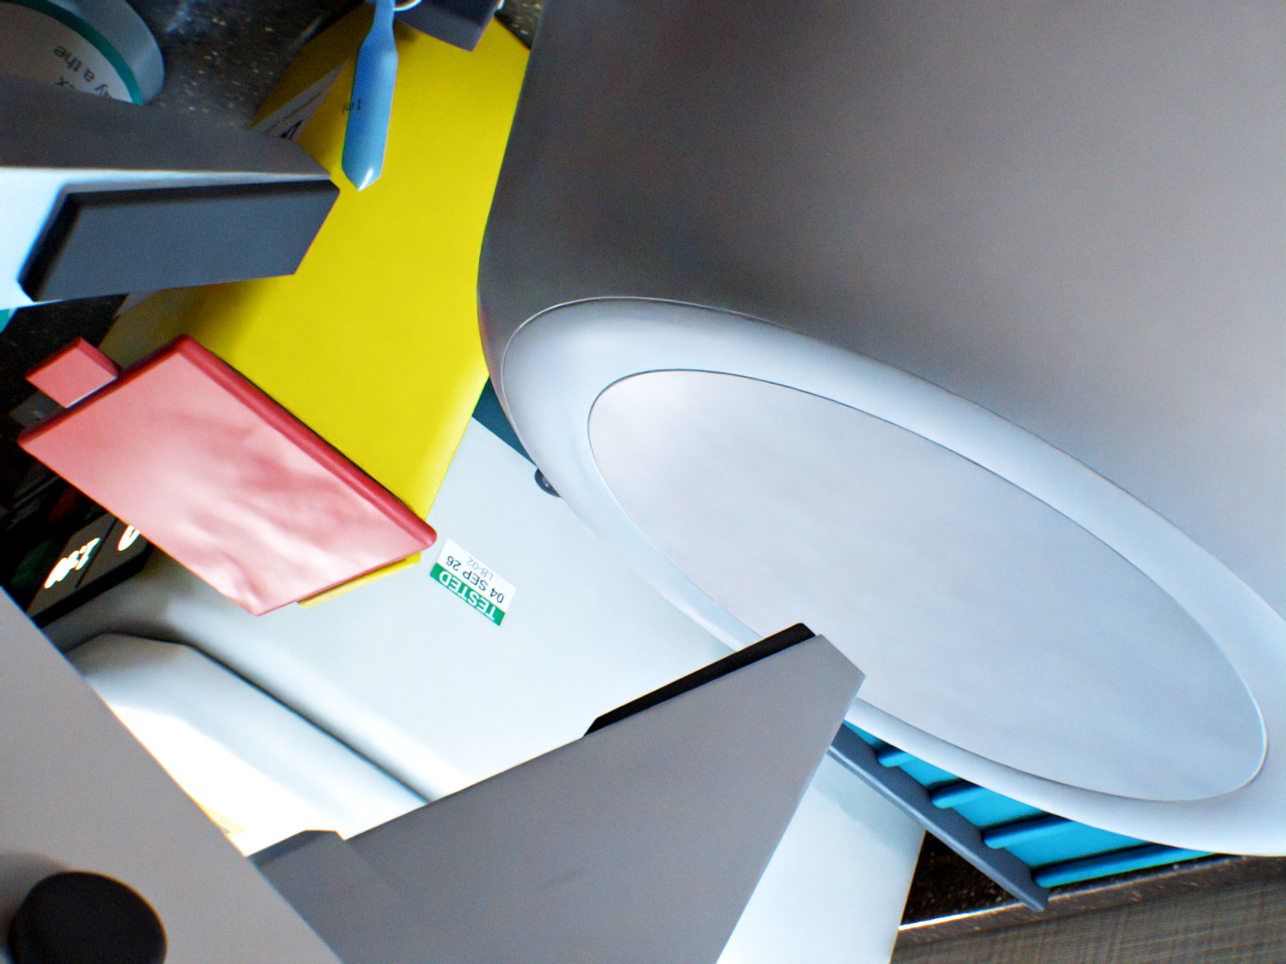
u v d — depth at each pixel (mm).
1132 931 910
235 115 781
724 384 233
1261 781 249
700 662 850
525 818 130
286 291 606
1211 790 260
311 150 635
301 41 740
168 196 173
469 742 768
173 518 647
